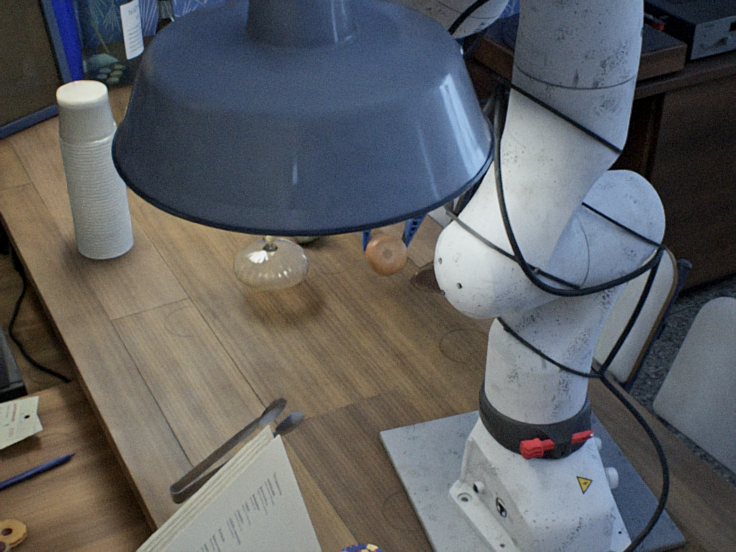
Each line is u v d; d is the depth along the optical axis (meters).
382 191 0.781
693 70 2.740
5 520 1.341
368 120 0.767
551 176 0.983
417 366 1.472
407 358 1.486
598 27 0.907
